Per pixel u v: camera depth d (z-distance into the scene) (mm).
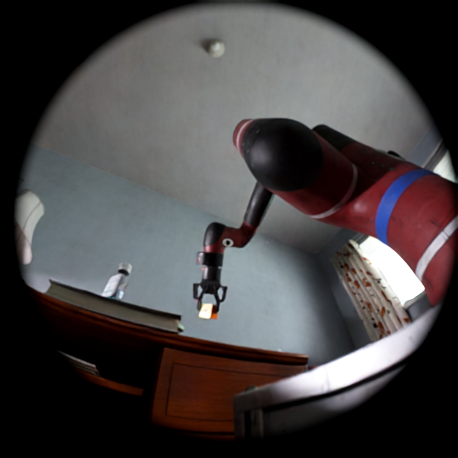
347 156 393
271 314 1437
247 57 1270
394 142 1630
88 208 1355
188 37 1178
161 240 1478
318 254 2432
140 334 350
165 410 275
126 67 1264
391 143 1637
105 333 338
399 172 273
